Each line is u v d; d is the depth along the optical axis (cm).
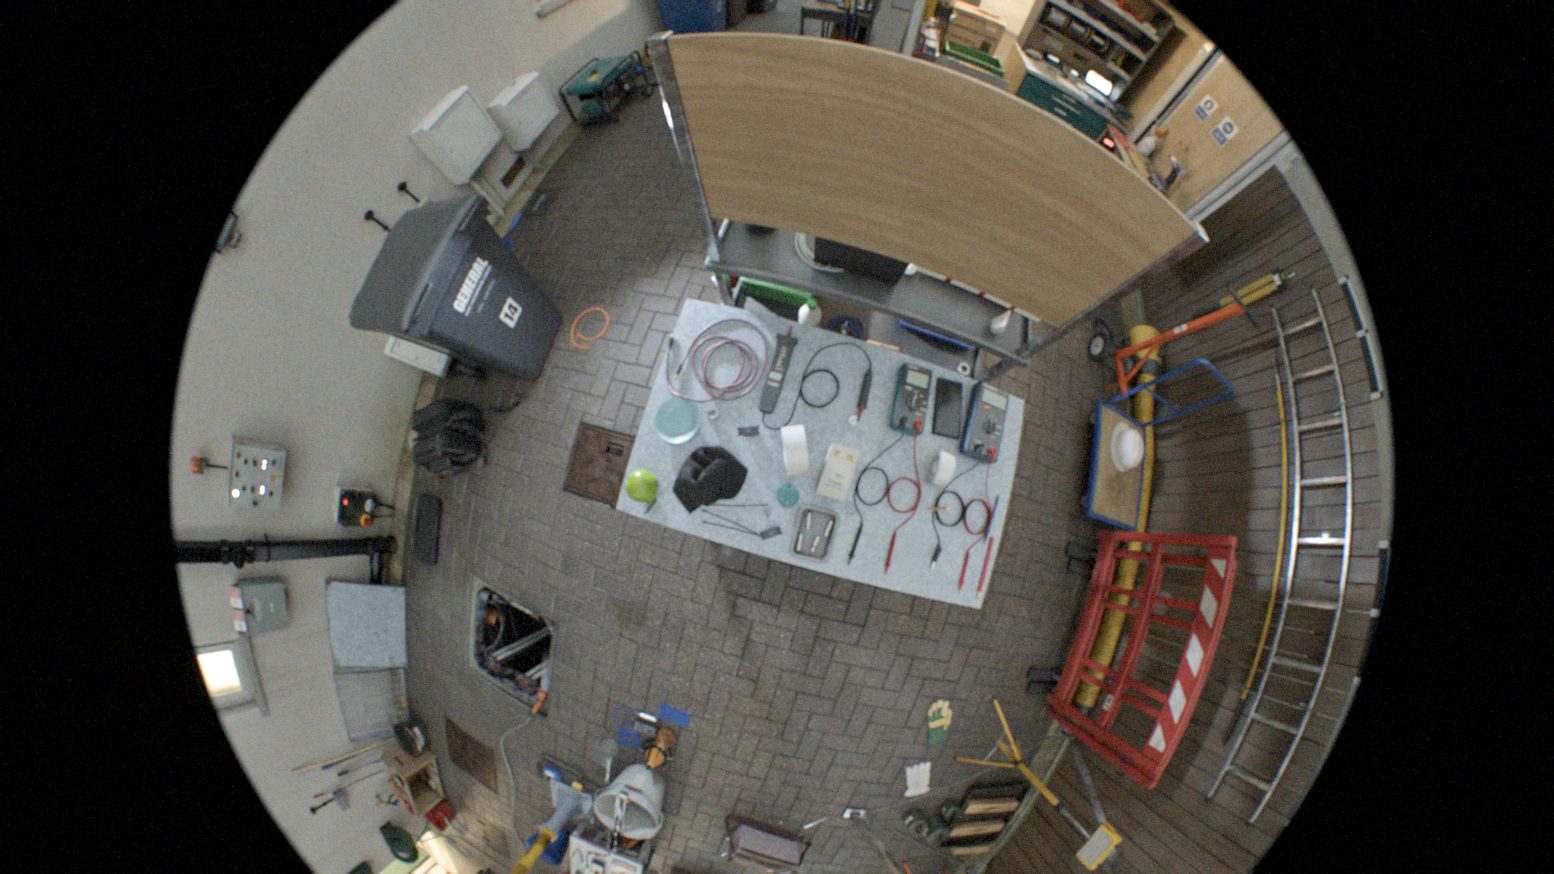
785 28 209.4
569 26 109.9
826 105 37.2
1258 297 67.4
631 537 173.7
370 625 140.2
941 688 167.5
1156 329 165.6
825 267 91.6
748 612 170.9
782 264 92.9
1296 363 48.9
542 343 169.6
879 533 93.9
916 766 162.5
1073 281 53.6
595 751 164.5
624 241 185.0
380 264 77.5
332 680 100.6
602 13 121.2
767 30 208.9
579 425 177.7
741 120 43.0
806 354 97.1
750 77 33.8
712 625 170.6
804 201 61.0
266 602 52.9
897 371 96.8
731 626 170.4
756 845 144.9
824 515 93.7
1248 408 88.1
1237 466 95.8
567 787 160.6
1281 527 59.2
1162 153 78.2
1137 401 168.1
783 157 50.4
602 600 171.1
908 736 165.6
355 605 130.4
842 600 171.6
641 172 189.6
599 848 112.9
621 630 170.5
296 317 62.7
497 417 177.9
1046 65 101.1
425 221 78.2
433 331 93.8
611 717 166.5
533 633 250.3
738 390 96.5
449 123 88.4
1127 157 91.6
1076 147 27.1
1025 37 88.8
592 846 112.4
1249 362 84.6
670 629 170.2
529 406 178.1
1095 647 162.9
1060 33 70.4
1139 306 183.9
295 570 84.1
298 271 51.9
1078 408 177.7
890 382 96.6
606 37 150.0
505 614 224.3
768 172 54.9
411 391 173.2
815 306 108.6
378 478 157.6
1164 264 35.0
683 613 170.9
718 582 172.0
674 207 187.0
